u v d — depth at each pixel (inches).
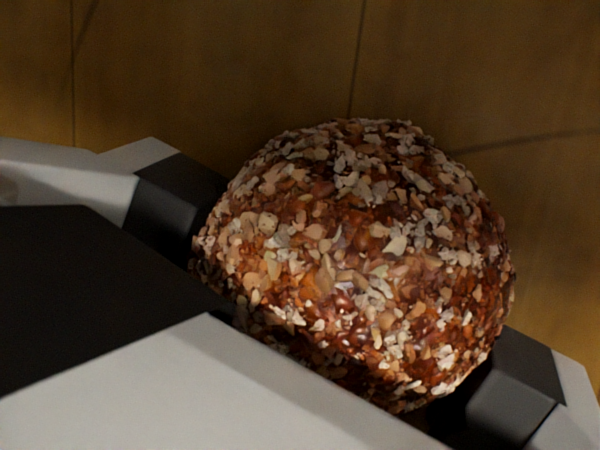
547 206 3.36
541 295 3.53
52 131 3.92
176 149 3.49
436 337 2.40
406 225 2.38
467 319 2.46
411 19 3.21
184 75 3.60
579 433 2.60
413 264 2.34
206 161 3.74
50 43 3.73
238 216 2.59
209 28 3.47
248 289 2.46
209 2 3.42
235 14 3.41
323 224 2.38
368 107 3.41
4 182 2.27
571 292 3.48
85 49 3.69
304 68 3.42
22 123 3.96
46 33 3.71
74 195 2.73
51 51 3.74
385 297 2.33
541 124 3.23
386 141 2.58
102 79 3.73
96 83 3.74
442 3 3.15
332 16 3.29
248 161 2.90
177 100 3.66
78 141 3.90
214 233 2.68
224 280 2.55
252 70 3.49
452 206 2.46
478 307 2.50
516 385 2.78
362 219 2.36
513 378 2.78
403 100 3.35
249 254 2.48
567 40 3.07
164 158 3.28
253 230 2.50
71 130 3.89
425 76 3.28
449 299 2.37
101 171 2.78
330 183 2.44
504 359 2.91
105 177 2.79
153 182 2.96
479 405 2.86
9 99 3.92
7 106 3.94
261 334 2.45
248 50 3.46
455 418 3.03
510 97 3.22
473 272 2.44
